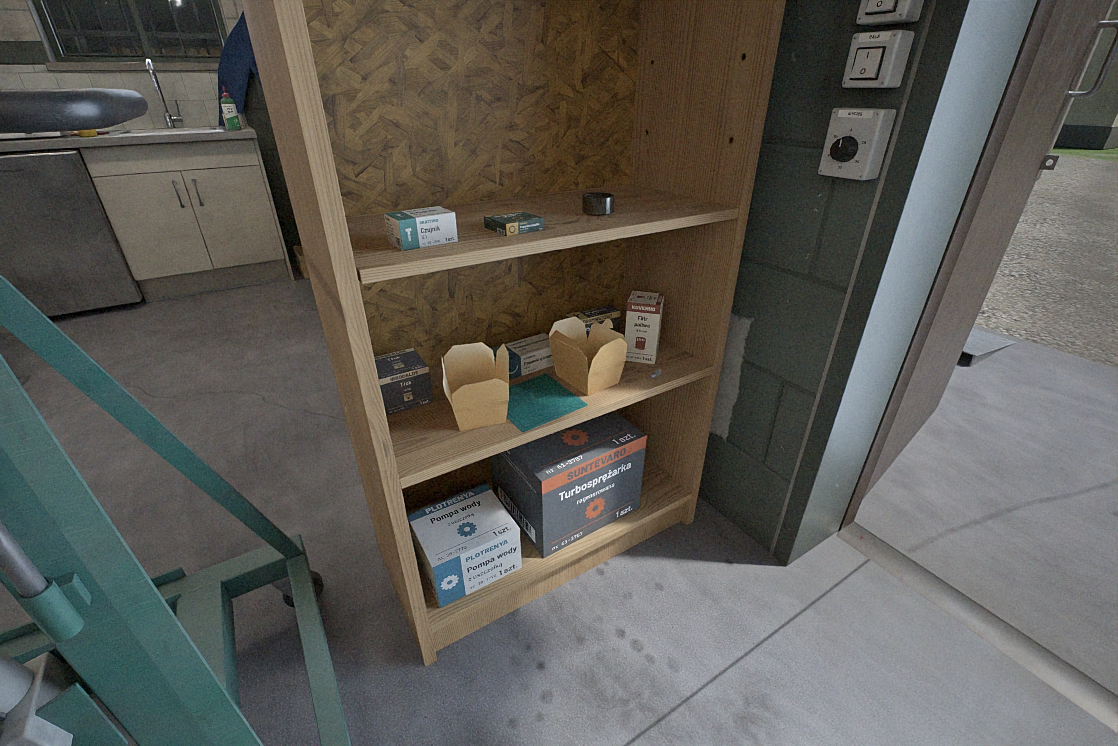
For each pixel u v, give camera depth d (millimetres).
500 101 1009
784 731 971
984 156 929
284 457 1708
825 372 1066
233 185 2908
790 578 1278
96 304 2771
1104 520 1438
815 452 1140
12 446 418
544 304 1279
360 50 851
